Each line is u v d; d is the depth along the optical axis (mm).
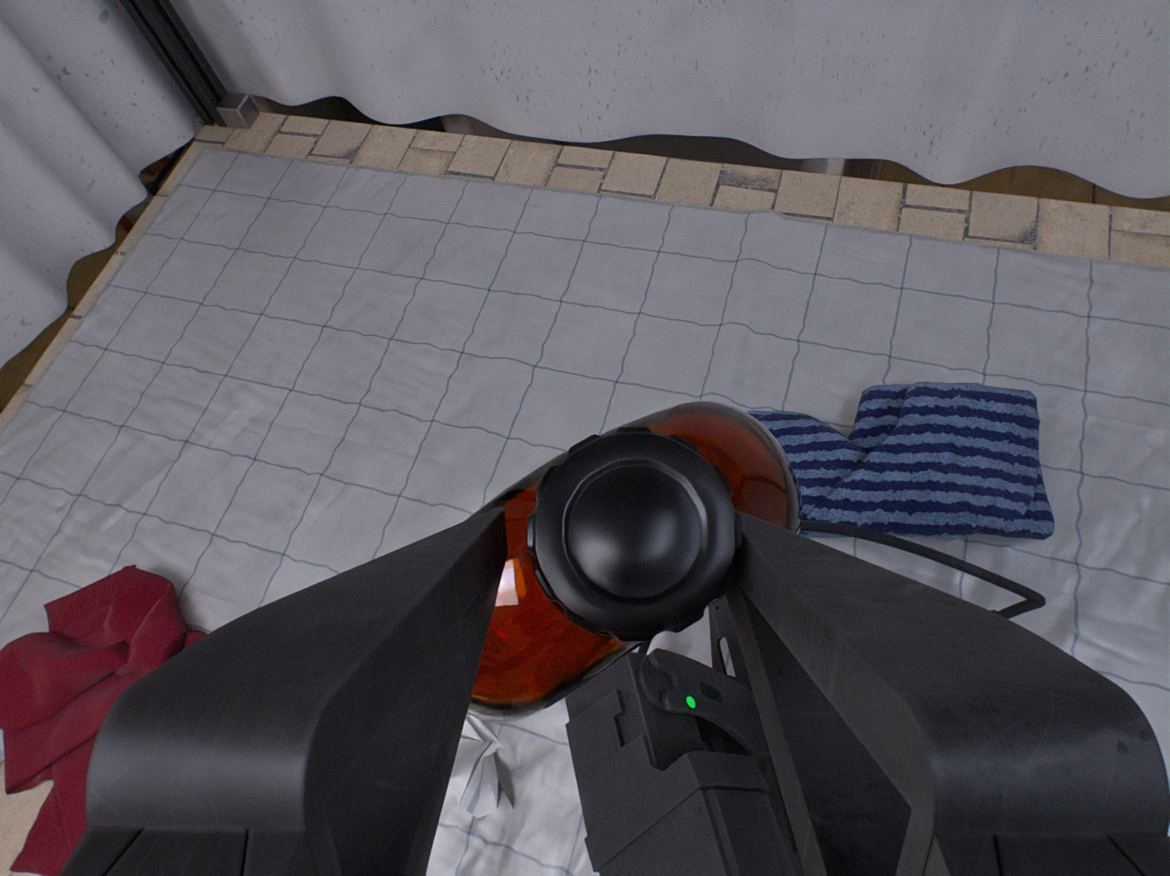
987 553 548
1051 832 67
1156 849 65
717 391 630
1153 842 66
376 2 735
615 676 351
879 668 77
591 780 338
